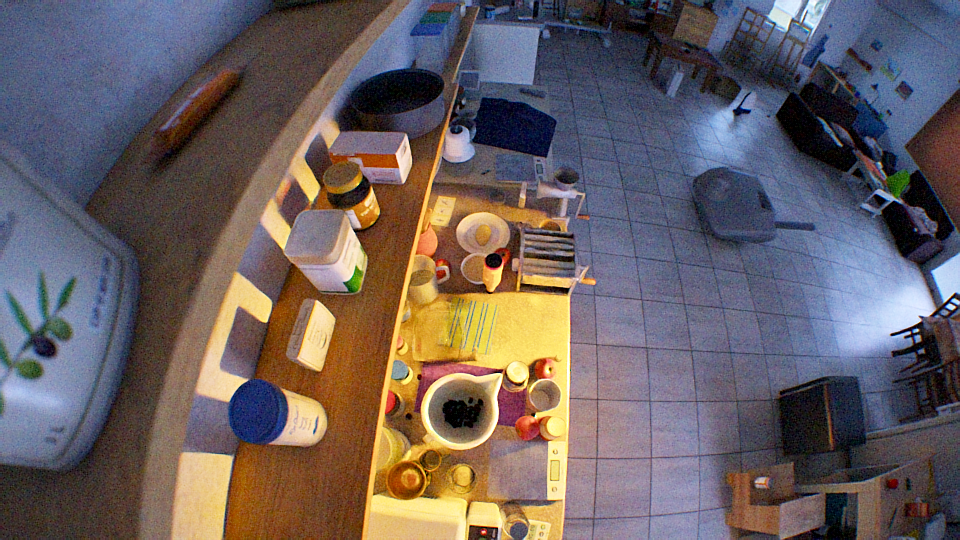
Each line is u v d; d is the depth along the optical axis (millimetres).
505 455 893
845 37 2787
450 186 1337
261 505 364
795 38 3205
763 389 1841
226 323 383
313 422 381
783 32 3298
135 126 195
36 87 84
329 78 209
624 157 2730
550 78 3306
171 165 167
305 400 385
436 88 688
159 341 114
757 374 1888
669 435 1747
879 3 1900
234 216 146
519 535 624
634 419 1795
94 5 98
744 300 2132
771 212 2057
